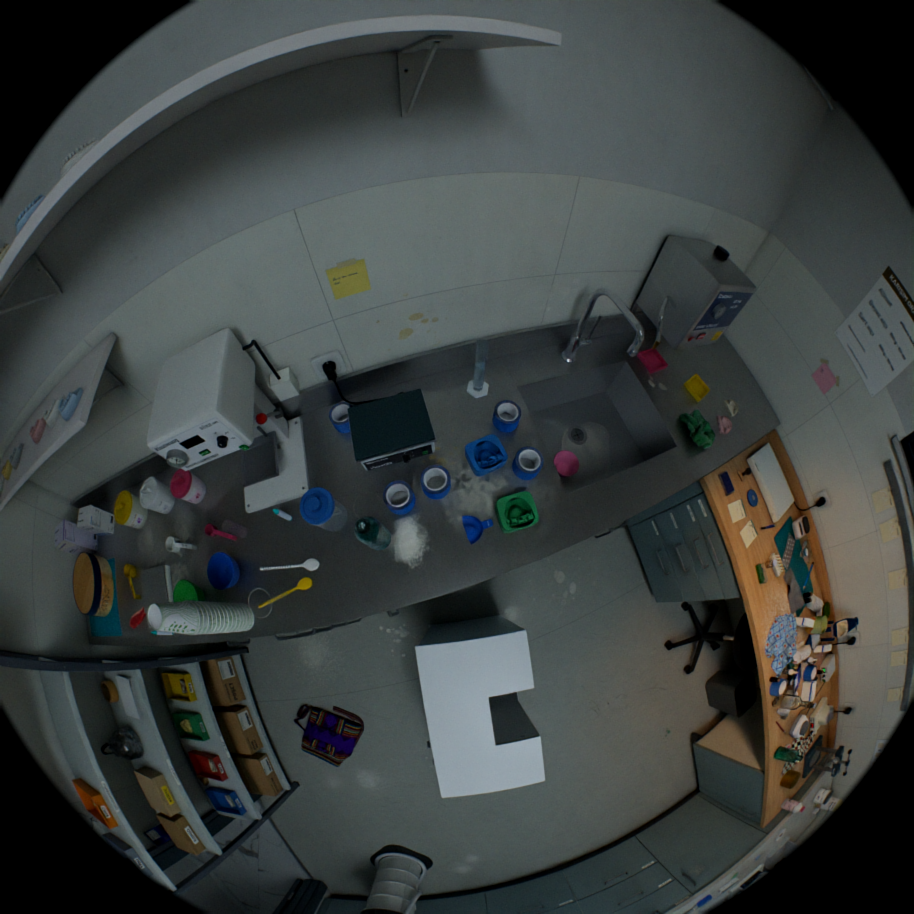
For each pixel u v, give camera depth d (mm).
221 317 533
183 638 621
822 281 495
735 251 750
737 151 350
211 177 276
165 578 666
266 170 319
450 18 92
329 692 1298
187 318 485
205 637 635
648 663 1335
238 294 509
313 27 115
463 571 748
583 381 1067
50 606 381
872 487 448
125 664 524
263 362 702
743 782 483
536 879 611
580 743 1165
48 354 273
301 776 1036
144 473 795
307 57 126
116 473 731
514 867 738
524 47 209
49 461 464
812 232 431
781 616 691
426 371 957
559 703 1282
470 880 685
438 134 364
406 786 1068
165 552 726
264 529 778
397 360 879
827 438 682
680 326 765
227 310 526
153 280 366
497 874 710
